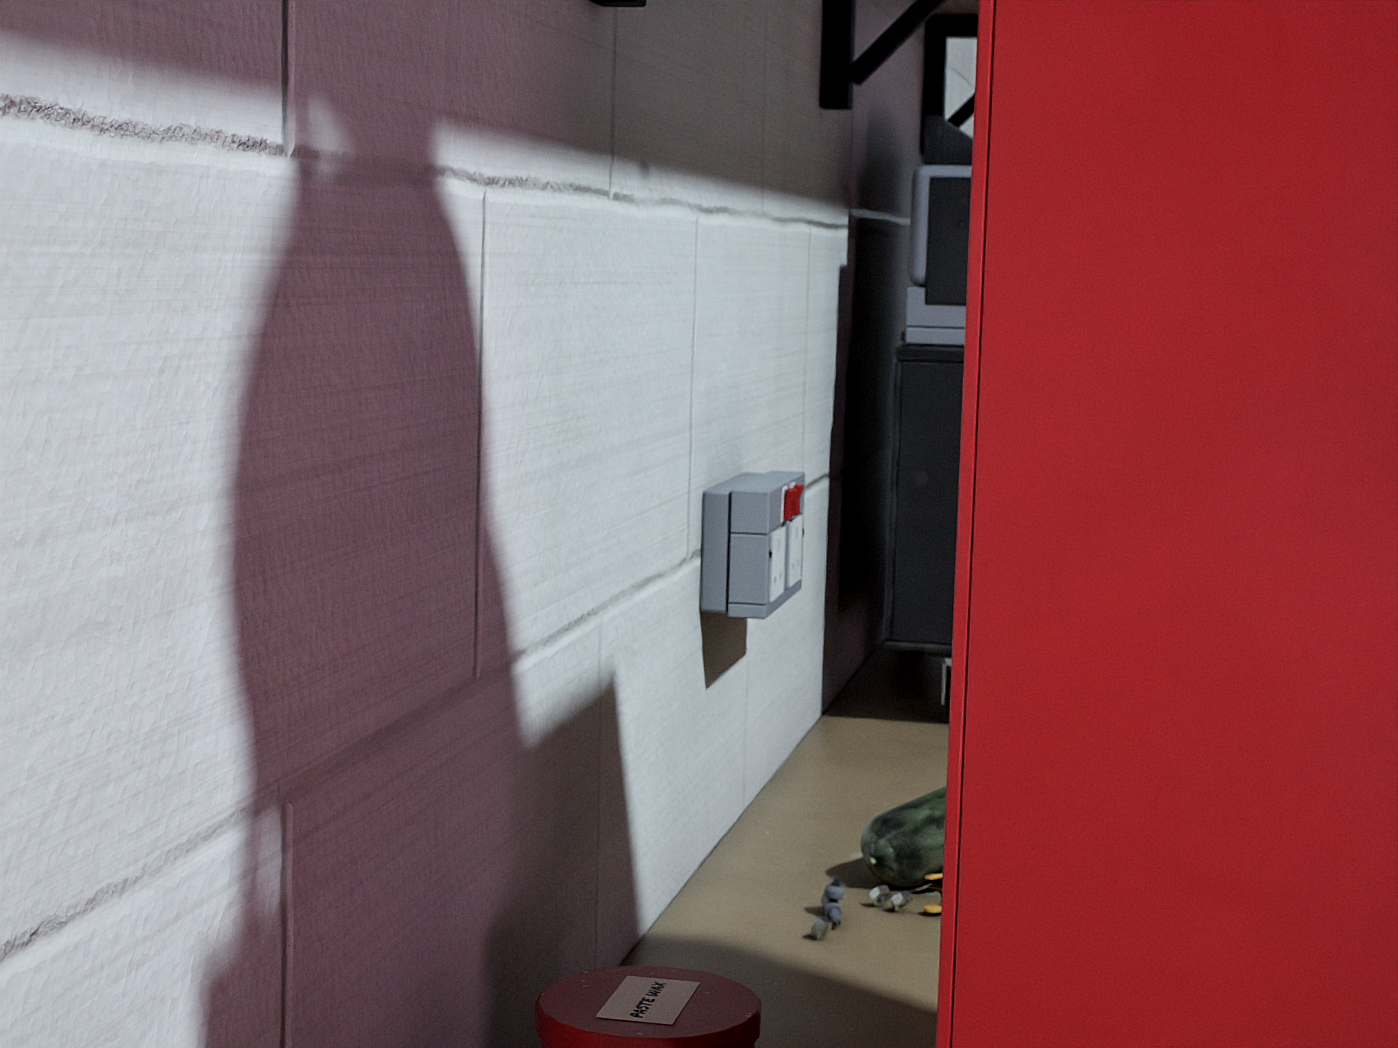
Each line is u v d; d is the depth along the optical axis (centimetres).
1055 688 57.1
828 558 206.4
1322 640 55.6
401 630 91.3
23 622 60.9
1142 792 57.0
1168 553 56.2
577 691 119.5
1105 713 56.9
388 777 90.6
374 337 86.4
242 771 76.0
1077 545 56.6
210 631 72.9
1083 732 57.1
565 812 118.3
